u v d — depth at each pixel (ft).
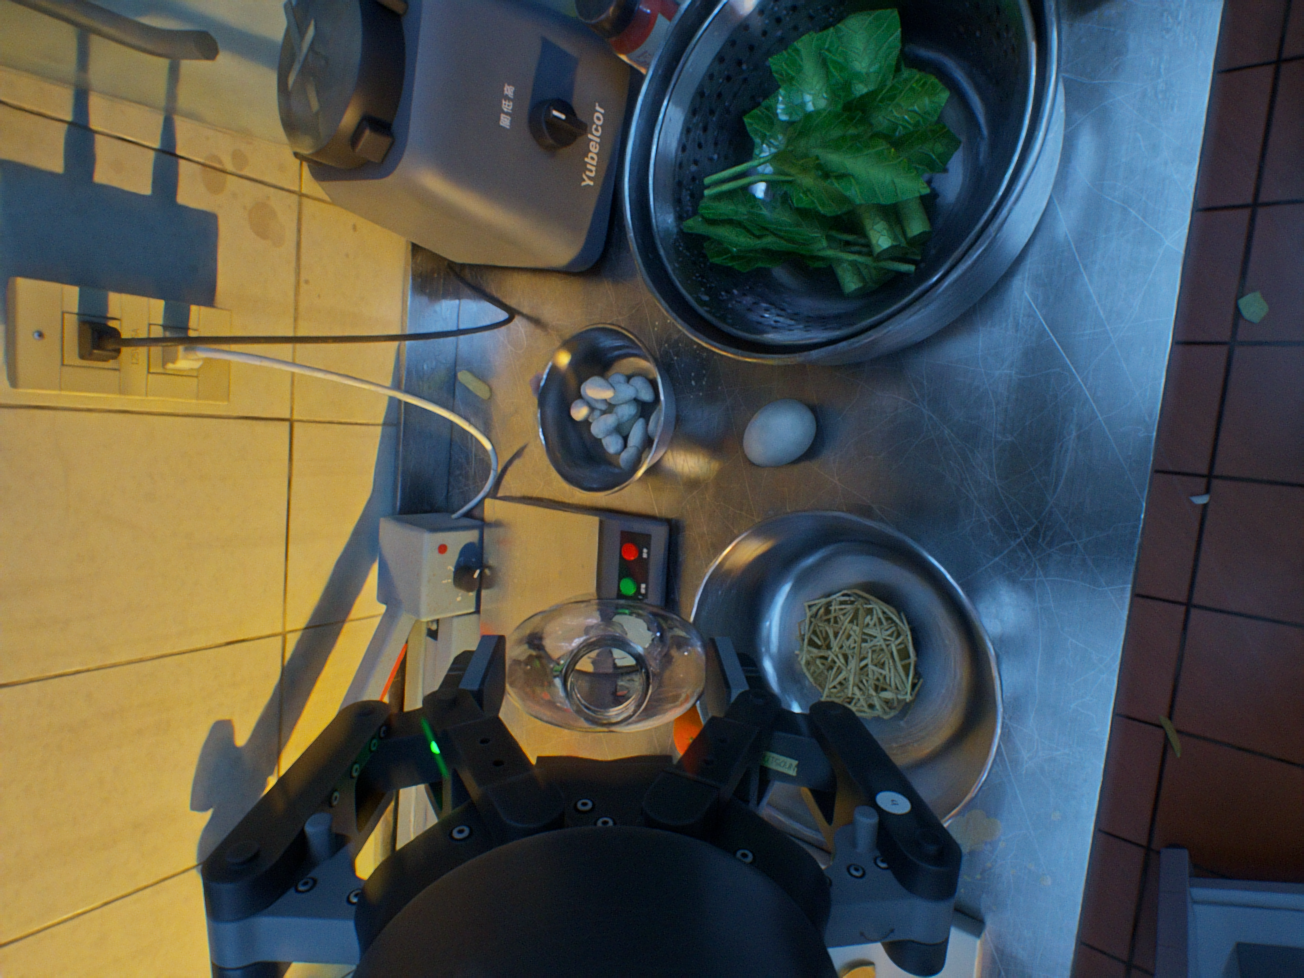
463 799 0.502
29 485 1.609
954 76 1.396
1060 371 1.316
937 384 1.453
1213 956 3.025
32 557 1.630
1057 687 1.331
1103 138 1.266
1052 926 1.346
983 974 1.424
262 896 0.381
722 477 1.781
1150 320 1.230
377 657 2.116
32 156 1.542
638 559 1.878
